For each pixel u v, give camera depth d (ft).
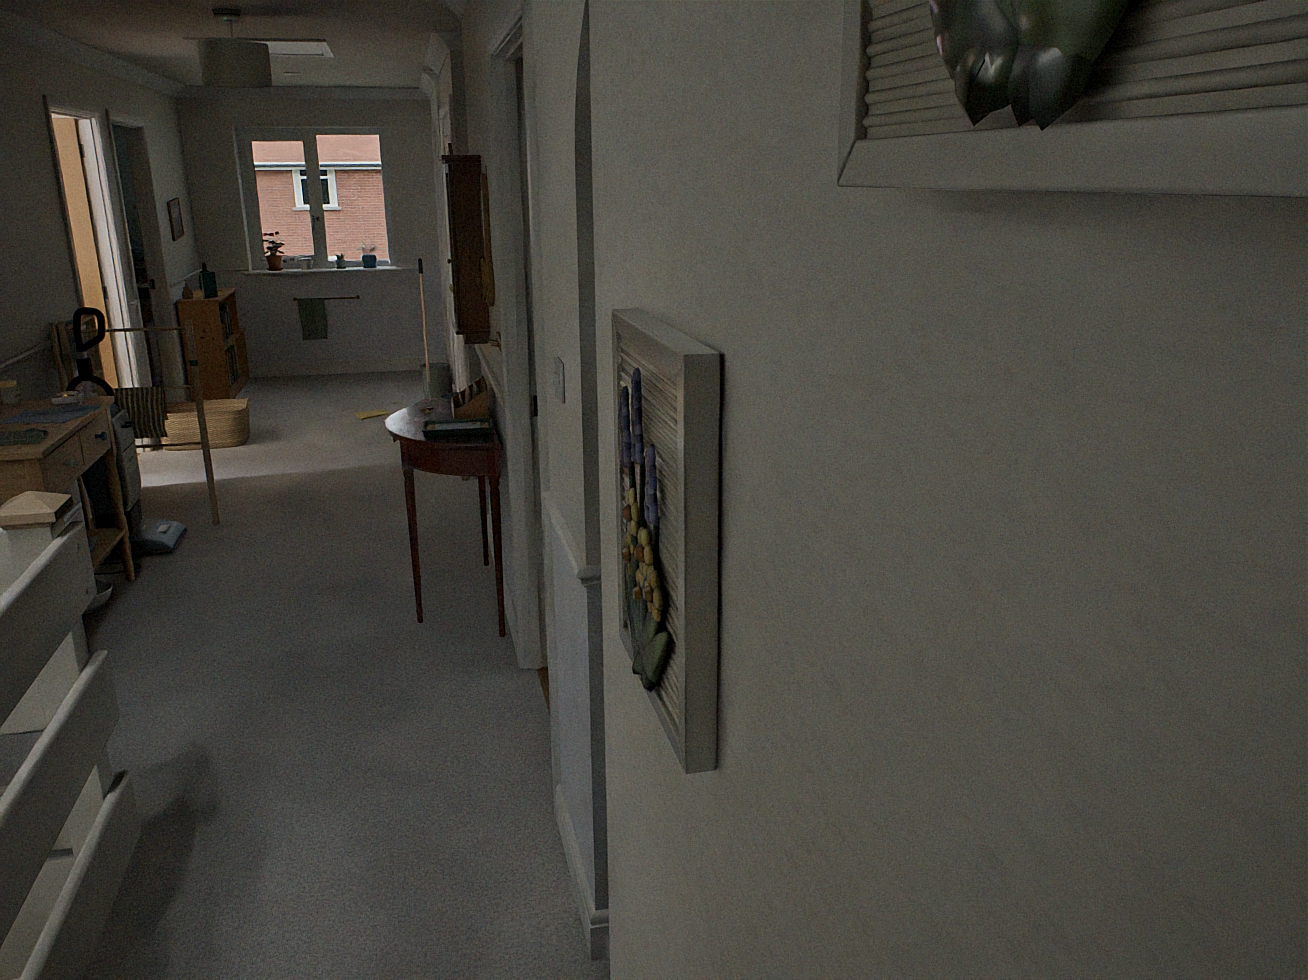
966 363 0.766
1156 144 0.485
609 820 2.633
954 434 0.791
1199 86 0.465
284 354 29.071
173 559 15.250
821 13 0.974
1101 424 0.620
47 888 8.409
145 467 20.108
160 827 8.960
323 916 7.867
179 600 13.769
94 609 13.410
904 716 0.913
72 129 19.114
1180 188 0.472
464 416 12.619
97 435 13.153
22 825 6.224
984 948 0.805
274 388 27.532
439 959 7.427
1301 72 0.412
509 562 12.725
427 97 27.926
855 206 0.933
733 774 1.468
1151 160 0.489
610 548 2.318
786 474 1.162
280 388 27.526
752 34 1.163
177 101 26.640
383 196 28.996
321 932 7.701
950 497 0.804
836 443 1.016
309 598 13.803
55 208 16.658
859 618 0.993
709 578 1.453
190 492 18.490
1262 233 0.493
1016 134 0.593
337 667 11.857
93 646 12.434
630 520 1.718
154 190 23.243
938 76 0.691
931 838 0.879
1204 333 0.534
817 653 1.109
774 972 1.348
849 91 0.805
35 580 6.725
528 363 10.724
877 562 0.944
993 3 0.578
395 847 8.670
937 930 0.881
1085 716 0.657
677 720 1.590
